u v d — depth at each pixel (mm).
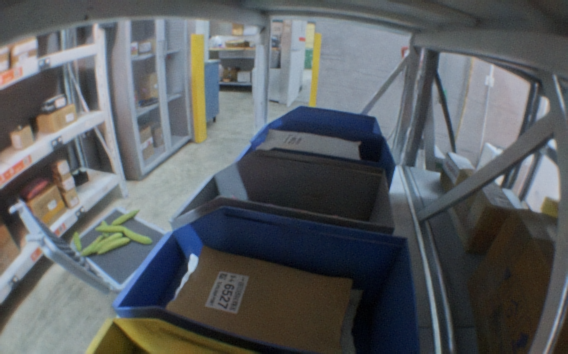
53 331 740
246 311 278
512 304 235
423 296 385
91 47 1054
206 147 2469
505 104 1593
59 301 892
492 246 339
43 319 767
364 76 1878
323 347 246
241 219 331
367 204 488
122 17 208
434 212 482
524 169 1802
